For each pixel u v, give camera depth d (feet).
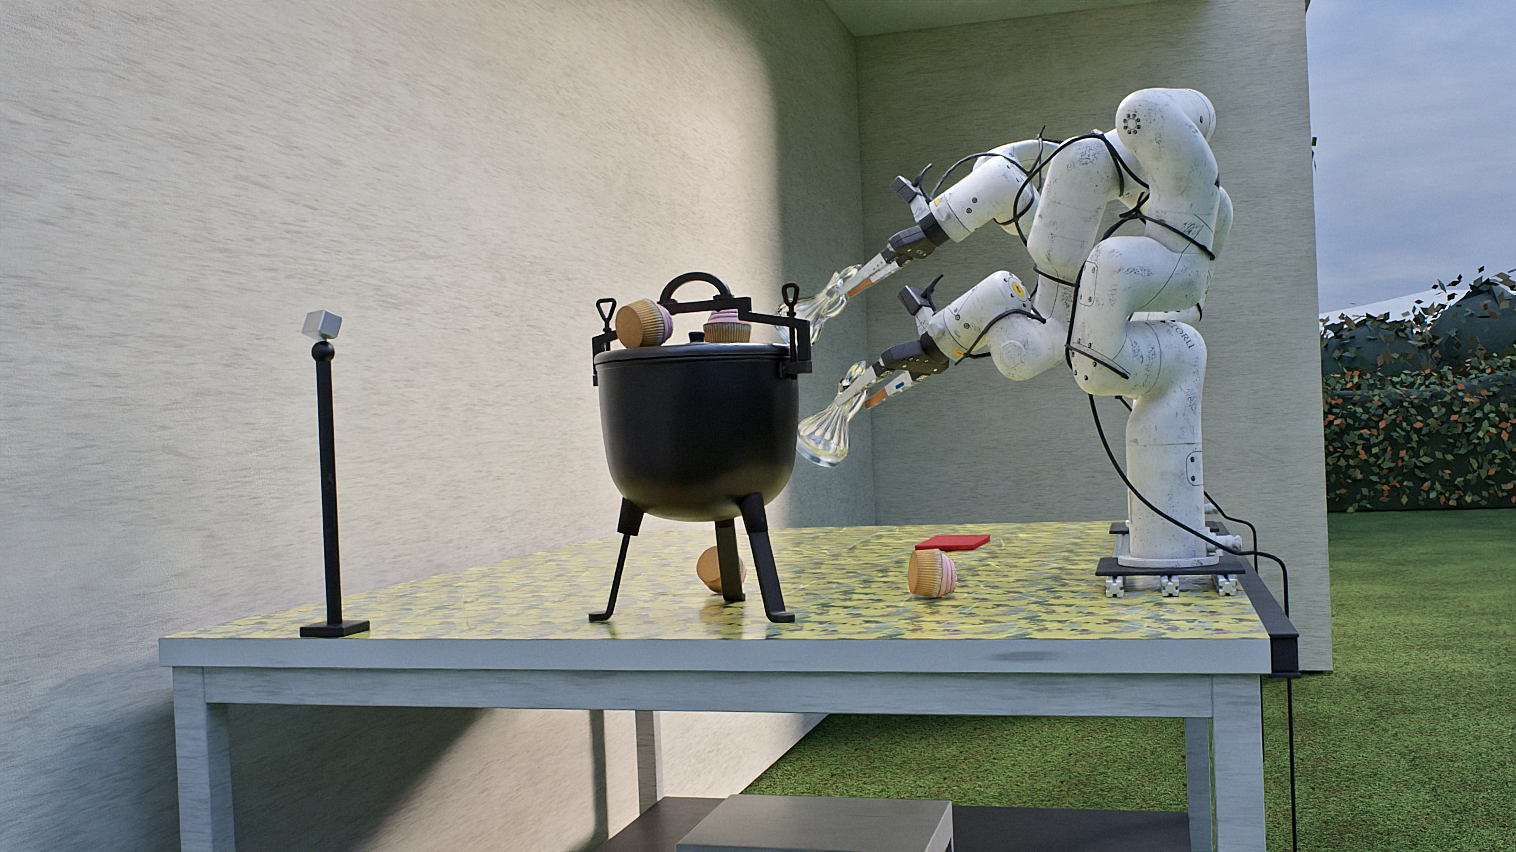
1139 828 9.212
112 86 5.767
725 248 13.833
